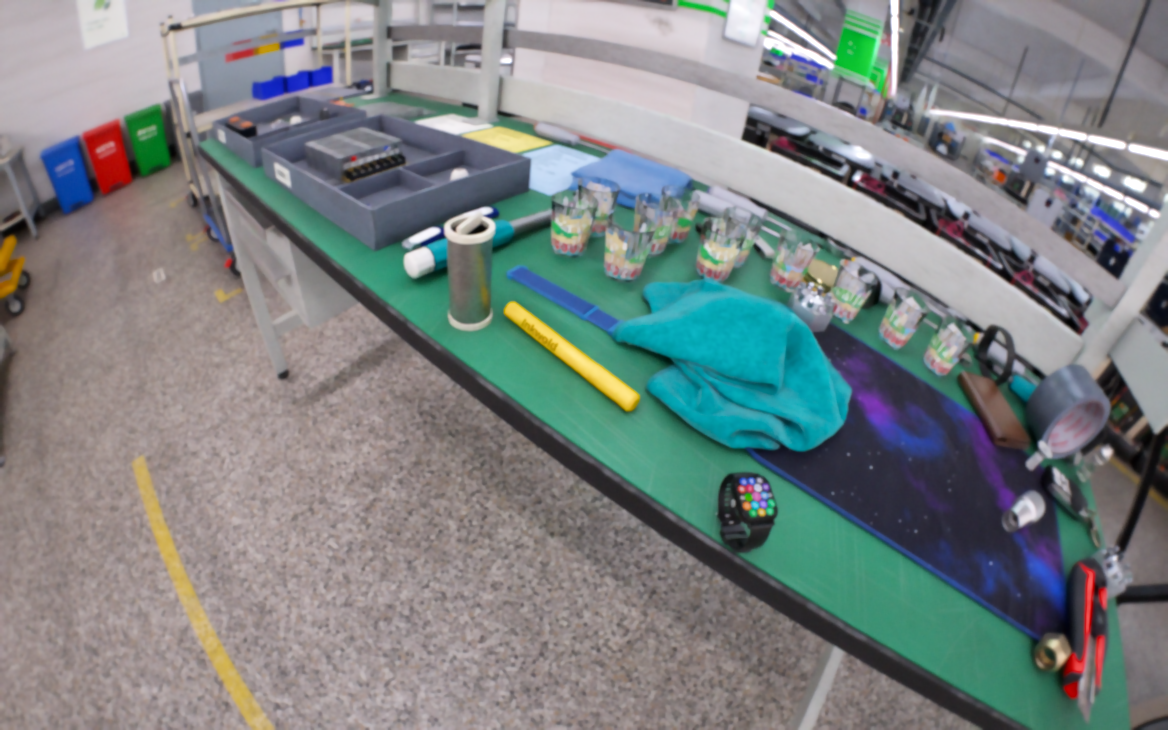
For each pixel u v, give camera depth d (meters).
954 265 0.496
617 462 0.300
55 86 1.765
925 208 2.411
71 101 1.959
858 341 0.442
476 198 0.545
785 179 0.624
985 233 2.146
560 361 0.367
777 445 0.315
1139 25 1.695
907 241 0.535
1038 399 0.338
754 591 0.256
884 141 0.488
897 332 0.431
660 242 0.500
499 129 0.858
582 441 0.310
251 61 3.266
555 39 0.735
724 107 1.662
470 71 0.908
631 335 0.377
